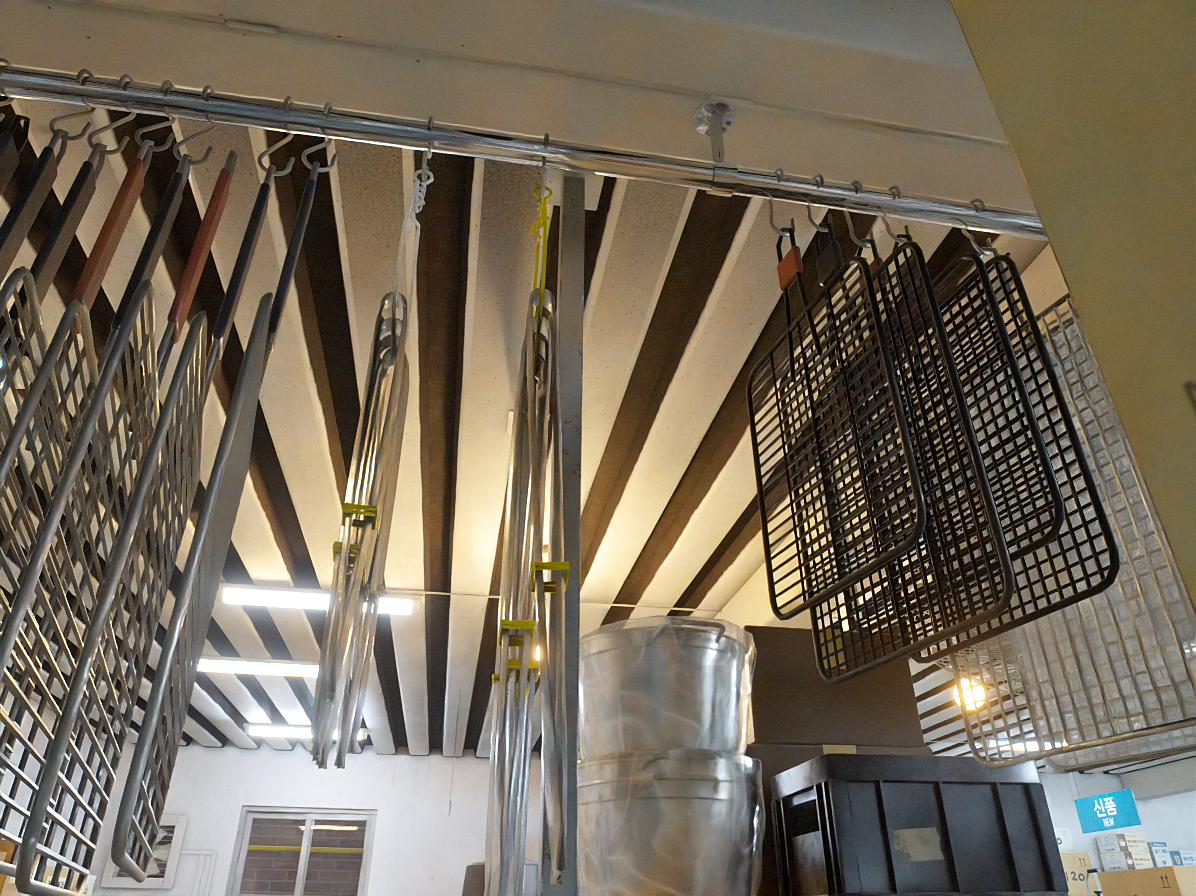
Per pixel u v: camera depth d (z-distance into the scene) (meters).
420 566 2.266
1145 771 5.257
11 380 0.466
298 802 4.523
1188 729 4.211
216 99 0.687
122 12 0.719
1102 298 0.181
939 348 0.628
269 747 4.641
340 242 1.200
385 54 0.756
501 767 0.381
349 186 1.105
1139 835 5.024
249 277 1.260
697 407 1.575
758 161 0.863
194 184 1.101
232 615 2.625
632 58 0.760
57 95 0.672
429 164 1.135
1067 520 0.535
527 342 0.549
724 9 0.738
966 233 0.807
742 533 2.177
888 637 1.225
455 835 4.579
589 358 1.440
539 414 0.623
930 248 1.205
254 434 1.755
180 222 1.226
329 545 2.141
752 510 2.072
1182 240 0.162
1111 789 5.400
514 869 0.388
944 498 0.539
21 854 0.315
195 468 0.589
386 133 0.710
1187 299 0.159
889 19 0.782
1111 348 0.177
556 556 0.439
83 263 1.300
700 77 0.777
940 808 0.897
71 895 0.437
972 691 0.686
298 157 1.123
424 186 0.690
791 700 1.144
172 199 0.622
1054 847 0.890
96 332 1.429
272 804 4.495
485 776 4.768
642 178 0.752
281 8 0.716
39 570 0.364
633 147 0.847
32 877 3.263
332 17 0.724
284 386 1.514
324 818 4.544
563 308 0.965
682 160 0.752
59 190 1.107
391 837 4.516
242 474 0.592
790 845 0.981
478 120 0.819
